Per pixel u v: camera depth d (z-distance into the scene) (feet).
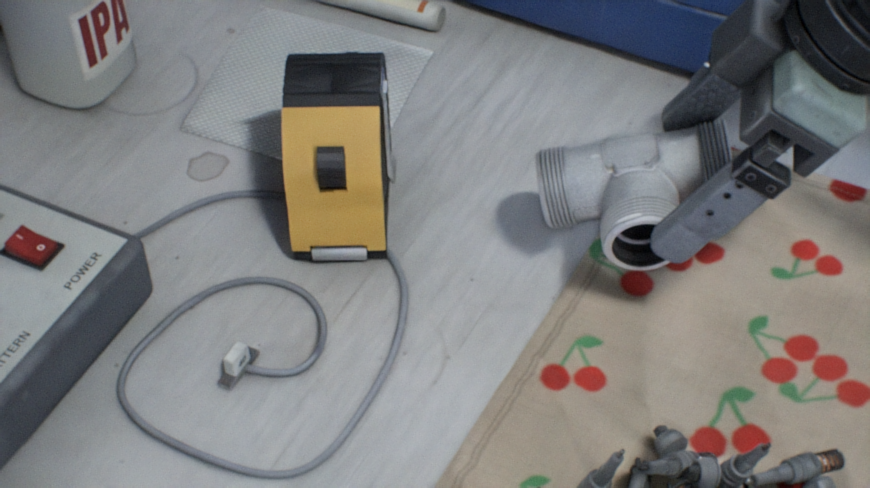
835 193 2.888
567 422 2.602
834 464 2.510
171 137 3.033
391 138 3.014
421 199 2.917
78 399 2.670
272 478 2.559
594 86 3.081
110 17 3.012
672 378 2.652
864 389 2.628
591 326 2.723
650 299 2.754
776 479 2.464
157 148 3.016
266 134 3.026
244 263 2.838
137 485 2.564
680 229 2.516
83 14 2.948
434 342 2.718
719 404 2.618
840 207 2.868
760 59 2.411
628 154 2.644
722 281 2.772
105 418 2.645
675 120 2.708
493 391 2.653
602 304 2.751
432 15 3.157
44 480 2.576
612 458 2.382
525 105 3.056
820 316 2.720
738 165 2.415
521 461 2.562
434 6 3.164
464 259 2.828
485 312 2.754
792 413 2.603
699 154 2.627
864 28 2.489
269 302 2.782
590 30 3.101
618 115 3.031
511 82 3.095
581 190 2.654
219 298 2.791
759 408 2.611
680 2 2.970
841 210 2.864
